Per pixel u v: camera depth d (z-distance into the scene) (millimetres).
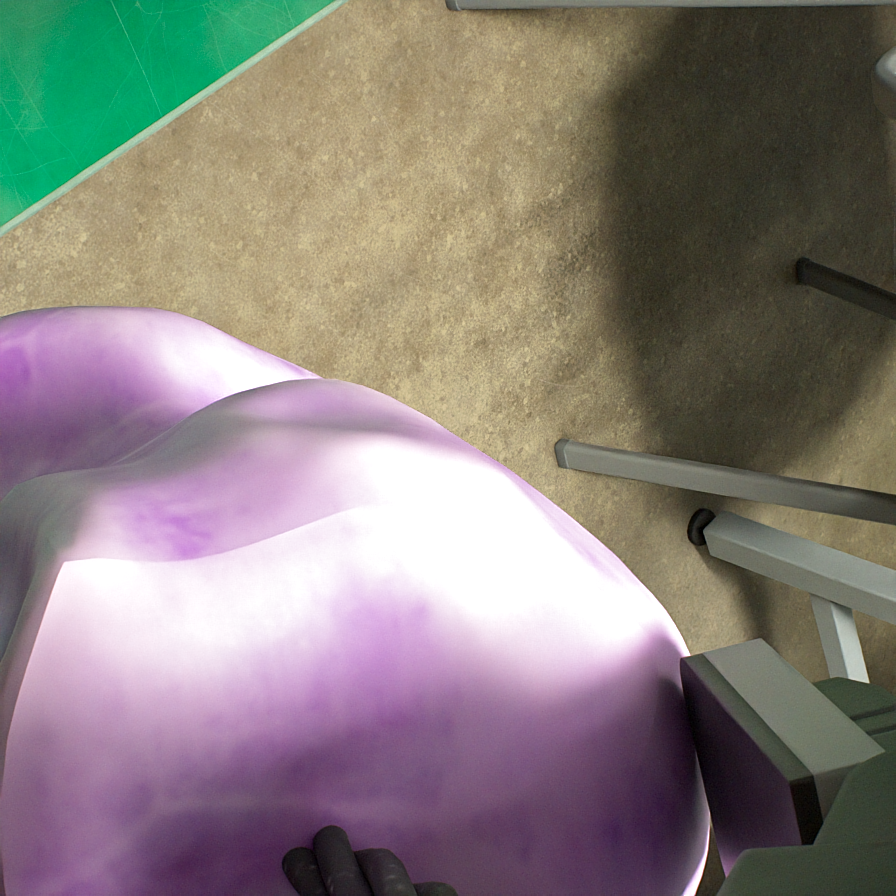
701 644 2095
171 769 128
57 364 209
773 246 1993
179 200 1442
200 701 127
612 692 140
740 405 2027
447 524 134
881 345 2192
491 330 1723
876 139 2074
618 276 1828
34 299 1375
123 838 129
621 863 139
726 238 1932
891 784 102
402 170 1594
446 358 1692
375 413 158
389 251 1608
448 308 1677
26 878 130
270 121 1483
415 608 131
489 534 135
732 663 137
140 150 1405
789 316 2047
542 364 1785
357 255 1584
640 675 142
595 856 138
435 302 1663
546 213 1733
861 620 2326
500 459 1779
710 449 2010
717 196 1903
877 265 2141
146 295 1444
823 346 2108
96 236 1398
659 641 148
